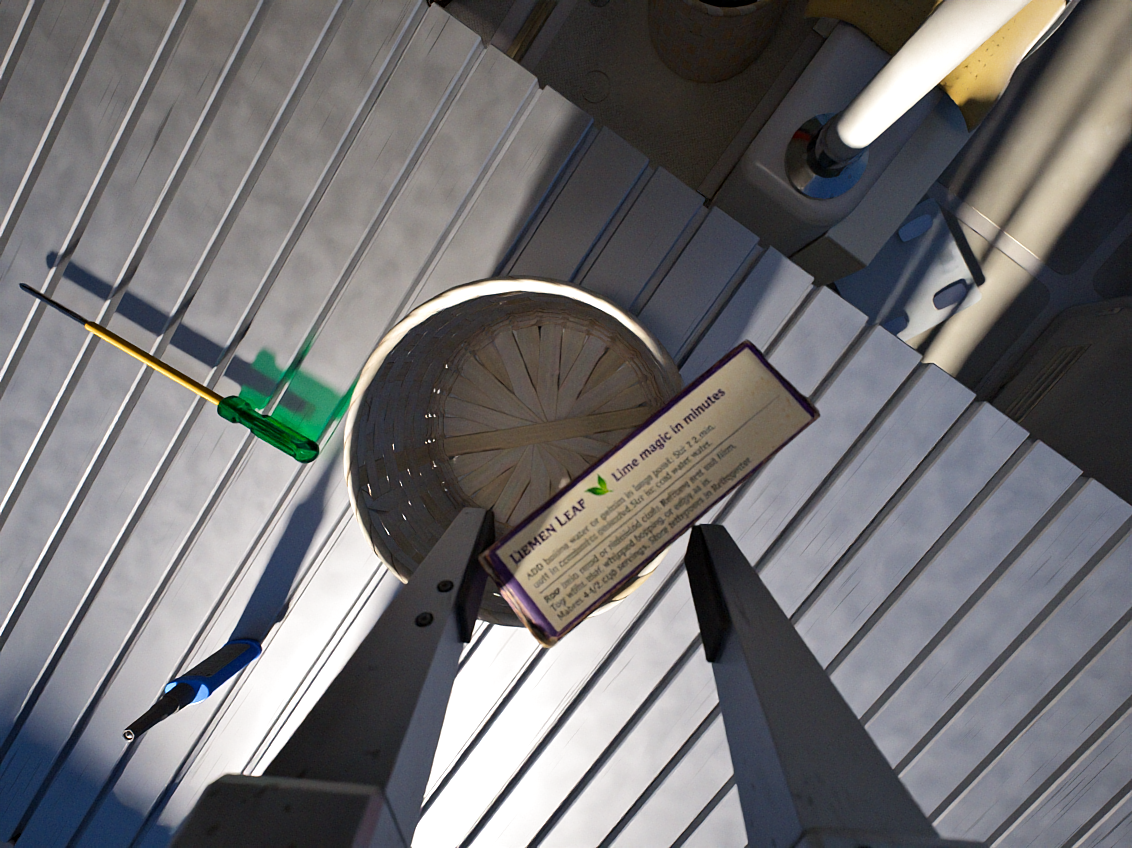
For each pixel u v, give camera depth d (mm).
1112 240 1170
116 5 376
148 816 469
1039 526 385
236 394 405
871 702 406
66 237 396
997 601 389
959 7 270
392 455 328
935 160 505
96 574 435
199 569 428
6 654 451
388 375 291
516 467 394
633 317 238
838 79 447
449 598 96
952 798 417
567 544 106
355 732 71
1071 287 1189
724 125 776
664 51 736
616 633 412
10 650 451
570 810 437
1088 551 379
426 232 378
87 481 429
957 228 1185
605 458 109
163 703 350
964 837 417
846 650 408
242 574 439
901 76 322
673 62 741
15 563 438
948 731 406
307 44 365
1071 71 1127
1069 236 1173
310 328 395
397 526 303
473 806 443
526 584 105
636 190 376
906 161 507
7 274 403
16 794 471
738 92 769
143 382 416
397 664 82
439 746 437
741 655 88
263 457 411
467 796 442
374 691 77
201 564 427
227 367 402
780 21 752
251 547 425
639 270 372
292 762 67
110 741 457
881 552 389
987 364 1222
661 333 377
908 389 373
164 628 438
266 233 386
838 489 385
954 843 59
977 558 385
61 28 375
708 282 370
